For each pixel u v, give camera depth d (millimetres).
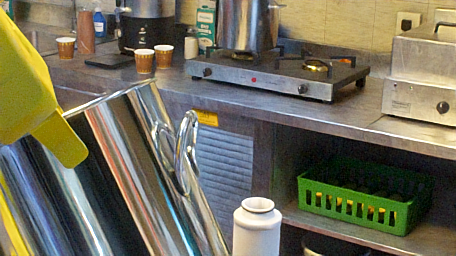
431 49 2264
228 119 2528
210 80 2740
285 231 2680
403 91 2302
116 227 482
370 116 2365
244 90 2620
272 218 1108
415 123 2309
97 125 485
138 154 499
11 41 364
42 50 3547
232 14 2639
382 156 2925
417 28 2461
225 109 2489
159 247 494
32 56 461
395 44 2321
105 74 2778
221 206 2645
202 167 2647
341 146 2998
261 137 2475
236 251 1120
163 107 547
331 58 2646
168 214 504
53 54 3092
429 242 2399
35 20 3741
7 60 364
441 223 2540
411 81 2283
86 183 478
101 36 3431
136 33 2998
